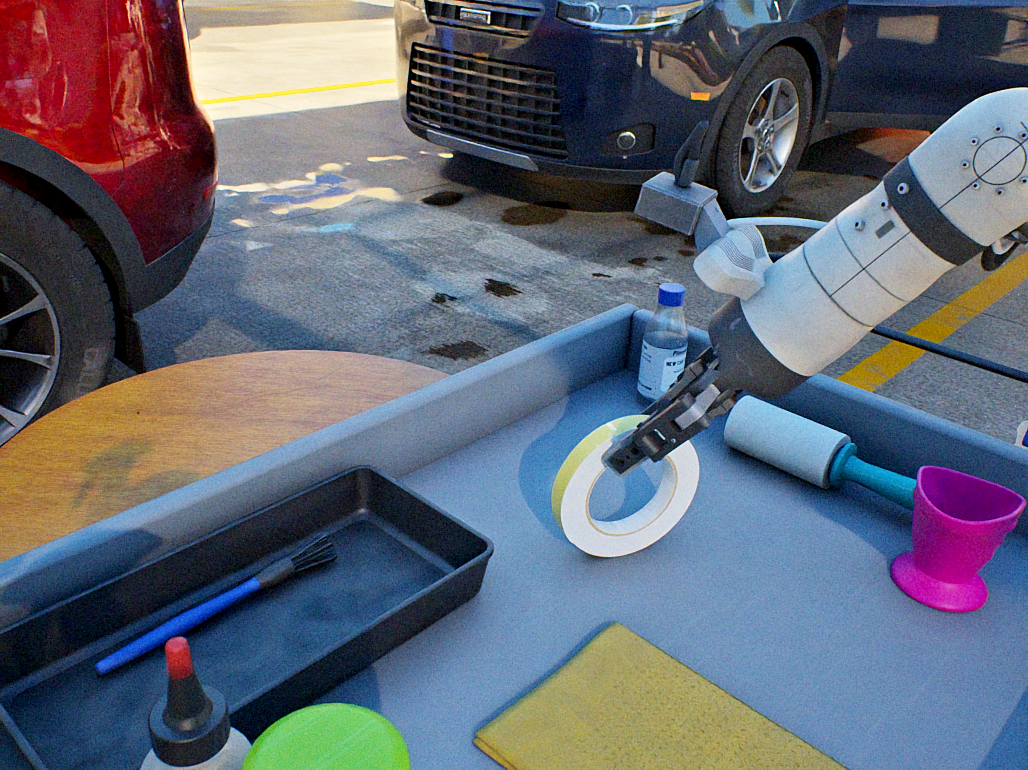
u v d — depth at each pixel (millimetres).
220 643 633
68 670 605
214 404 1462
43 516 1184
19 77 1747
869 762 572
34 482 1250
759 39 3631
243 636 640
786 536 777
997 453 788
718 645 657
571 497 694
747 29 3572
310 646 634
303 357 1625
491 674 623
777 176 4170
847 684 629
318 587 688
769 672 636
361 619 660
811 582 725
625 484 836
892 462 858
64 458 1305
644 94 3505
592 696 600
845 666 645
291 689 564
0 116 1733
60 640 605
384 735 325
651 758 560
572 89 3547
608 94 3512
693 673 626
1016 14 3961
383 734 326
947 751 582
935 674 642
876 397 859
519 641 652
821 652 656
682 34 3429
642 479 845
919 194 511
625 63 3450
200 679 603
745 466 873
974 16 4005
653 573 726
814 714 604
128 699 585
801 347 581
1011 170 476
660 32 3406
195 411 1440
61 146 1837
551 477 841
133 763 543
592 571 724
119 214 1980
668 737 574
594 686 608
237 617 656
